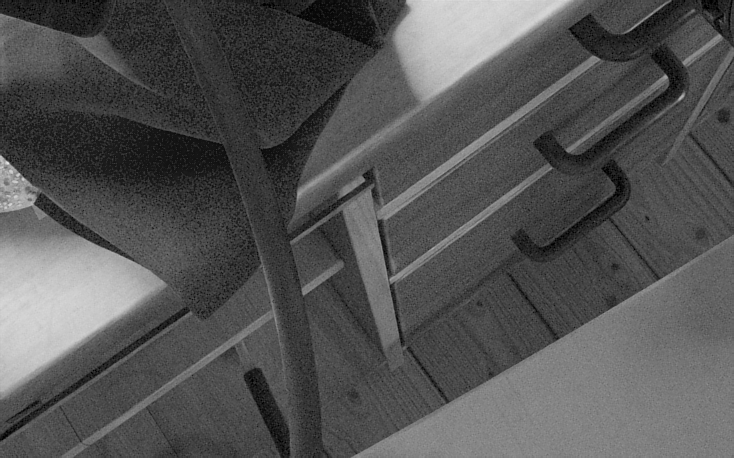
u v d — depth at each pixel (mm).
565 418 403
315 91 411
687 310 419
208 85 185
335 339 1179
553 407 405
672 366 411
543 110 742
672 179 1353
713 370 410
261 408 1062
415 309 1025
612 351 413
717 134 1376
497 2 482
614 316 419
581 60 705
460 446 399
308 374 189
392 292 925
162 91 386
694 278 425
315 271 841
